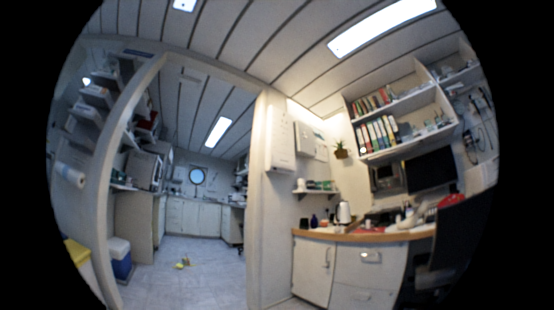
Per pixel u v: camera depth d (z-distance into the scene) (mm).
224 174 3656
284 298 717
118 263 322
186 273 900
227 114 1819
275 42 861
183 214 2221
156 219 1292
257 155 993
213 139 2523
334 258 645
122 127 489
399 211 602
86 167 238
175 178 2692
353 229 731
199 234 2276
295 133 1288
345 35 690
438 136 522
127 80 473
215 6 514
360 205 1160
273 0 516
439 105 524
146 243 829
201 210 2487
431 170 546
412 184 673
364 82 1122
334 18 588
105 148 351
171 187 2624
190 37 729
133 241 728
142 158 1117
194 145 2865
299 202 1130
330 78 1171
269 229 881
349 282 485
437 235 174
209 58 956
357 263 515
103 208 297
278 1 522
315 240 811
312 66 1067
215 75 1050
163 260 965
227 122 1974
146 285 408
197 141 2661
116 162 784
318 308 545
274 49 927
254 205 866
